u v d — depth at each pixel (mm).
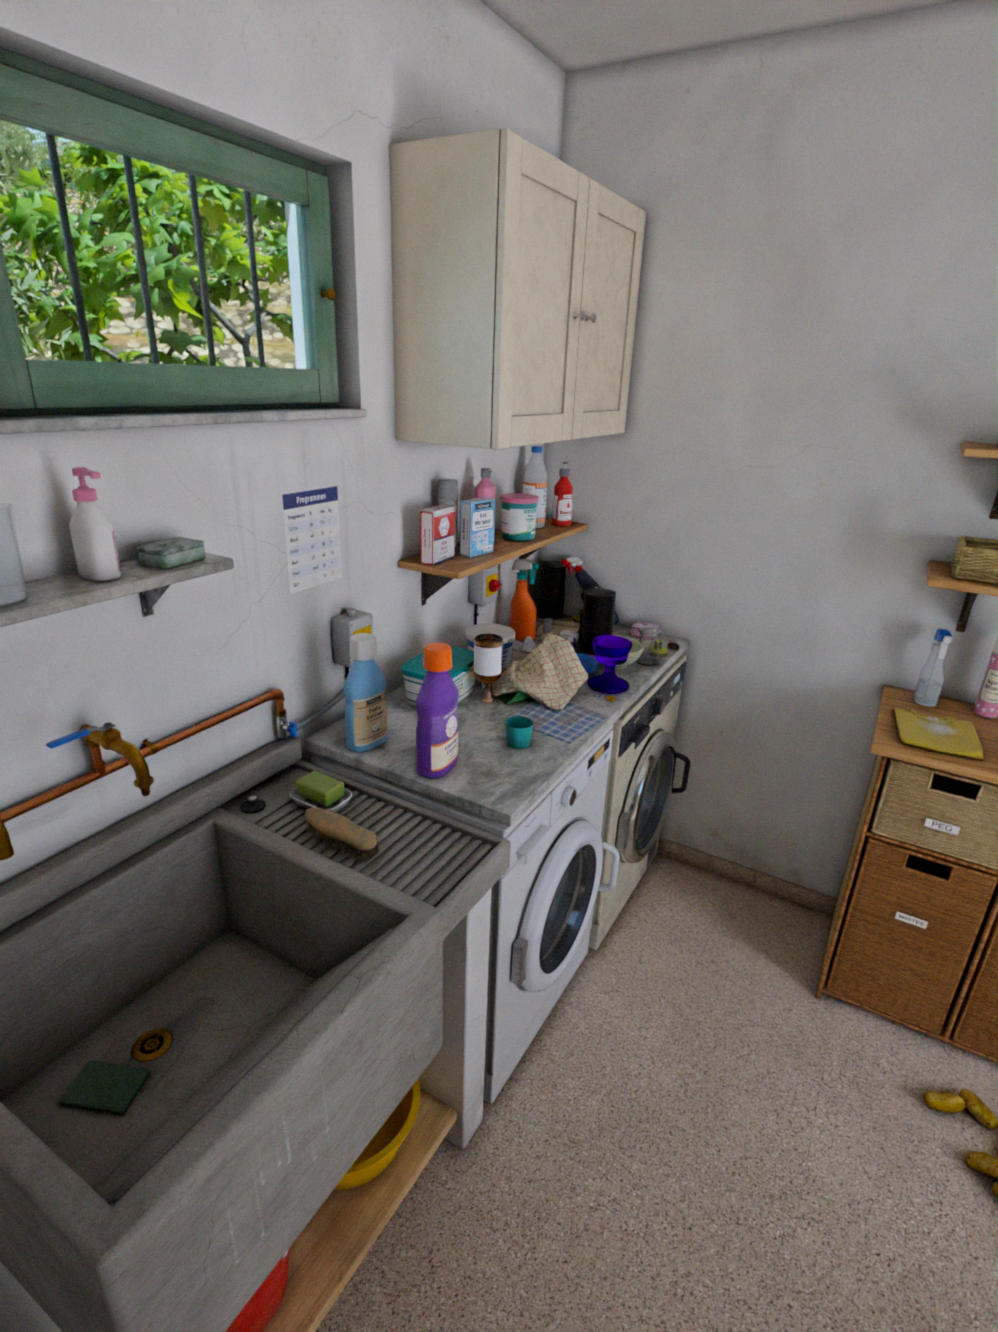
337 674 1783
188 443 1281
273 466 1460
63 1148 1103
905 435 1923
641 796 2136
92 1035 1289
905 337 1855
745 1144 1720
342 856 1362
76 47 994
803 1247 1519
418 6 1523
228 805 1516
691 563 2336
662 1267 1476
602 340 2012
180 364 1282
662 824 2715
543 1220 1550
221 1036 1297
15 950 1133
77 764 1234
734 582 2284
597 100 2047
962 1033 1945
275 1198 966
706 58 1884
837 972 2079
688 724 2526
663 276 2105
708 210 1992
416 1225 1532
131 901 1306
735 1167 1669
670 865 2700
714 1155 1693
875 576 2070
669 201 2035
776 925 2420
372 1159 1416
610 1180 1632
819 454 2044
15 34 938
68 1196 783
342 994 1047
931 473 1921
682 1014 2067
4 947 1117
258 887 1426
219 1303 908
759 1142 1726
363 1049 1083
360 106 1448
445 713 1493
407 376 1699
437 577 1987
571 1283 1444
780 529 2162
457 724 1558
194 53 1136
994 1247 1532
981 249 1725
